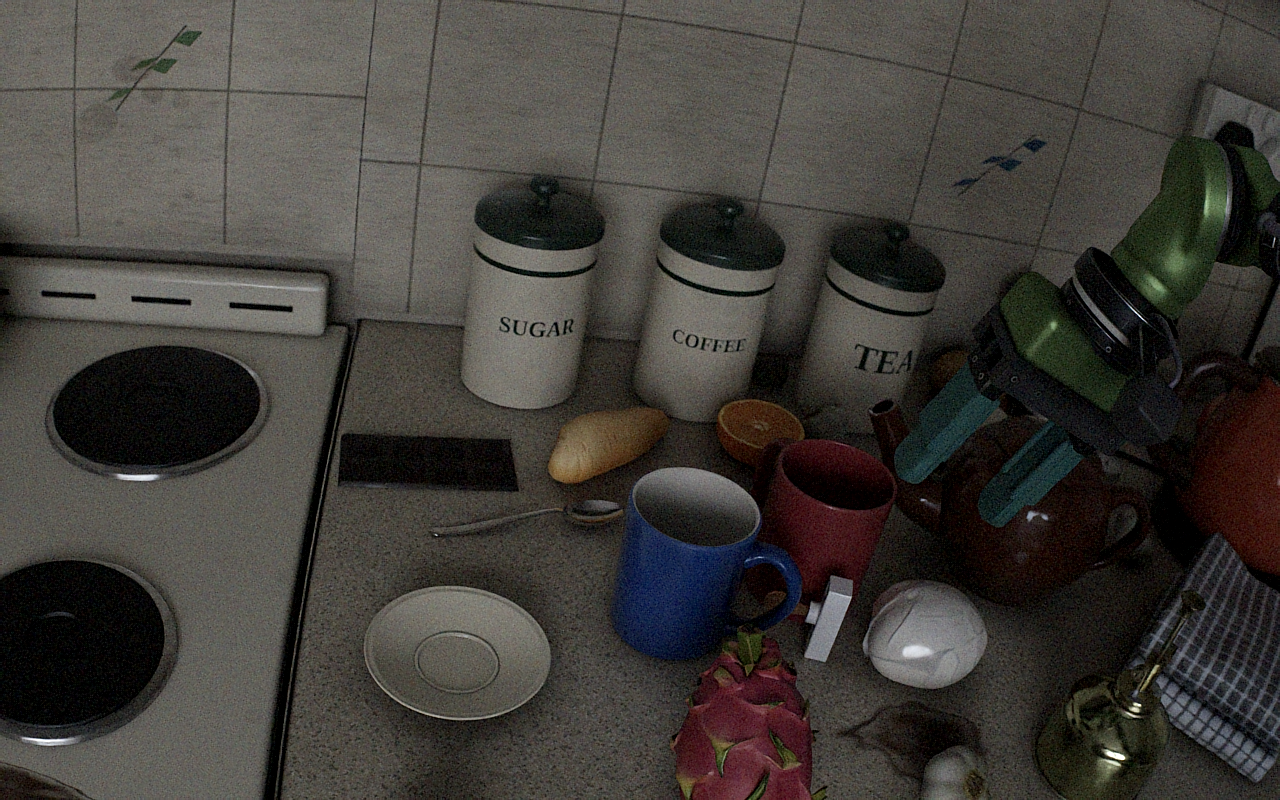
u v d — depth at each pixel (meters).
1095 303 0.465
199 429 0.729
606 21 0.806
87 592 0.562
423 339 0.906
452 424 0.800
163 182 0.820
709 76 0.844
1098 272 0.461
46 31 0.721
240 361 0.834
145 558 0.611
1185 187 0.430
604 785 0.529
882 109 0.879
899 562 0.746
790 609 0.601
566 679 0.592
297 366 0.844
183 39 0.754
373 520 0.683
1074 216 0.962
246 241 0.864
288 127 0.814
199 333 0.861
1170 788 0.572
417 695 0.543
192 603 0.588
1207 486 0.788
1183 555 0.800
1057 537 0.660
